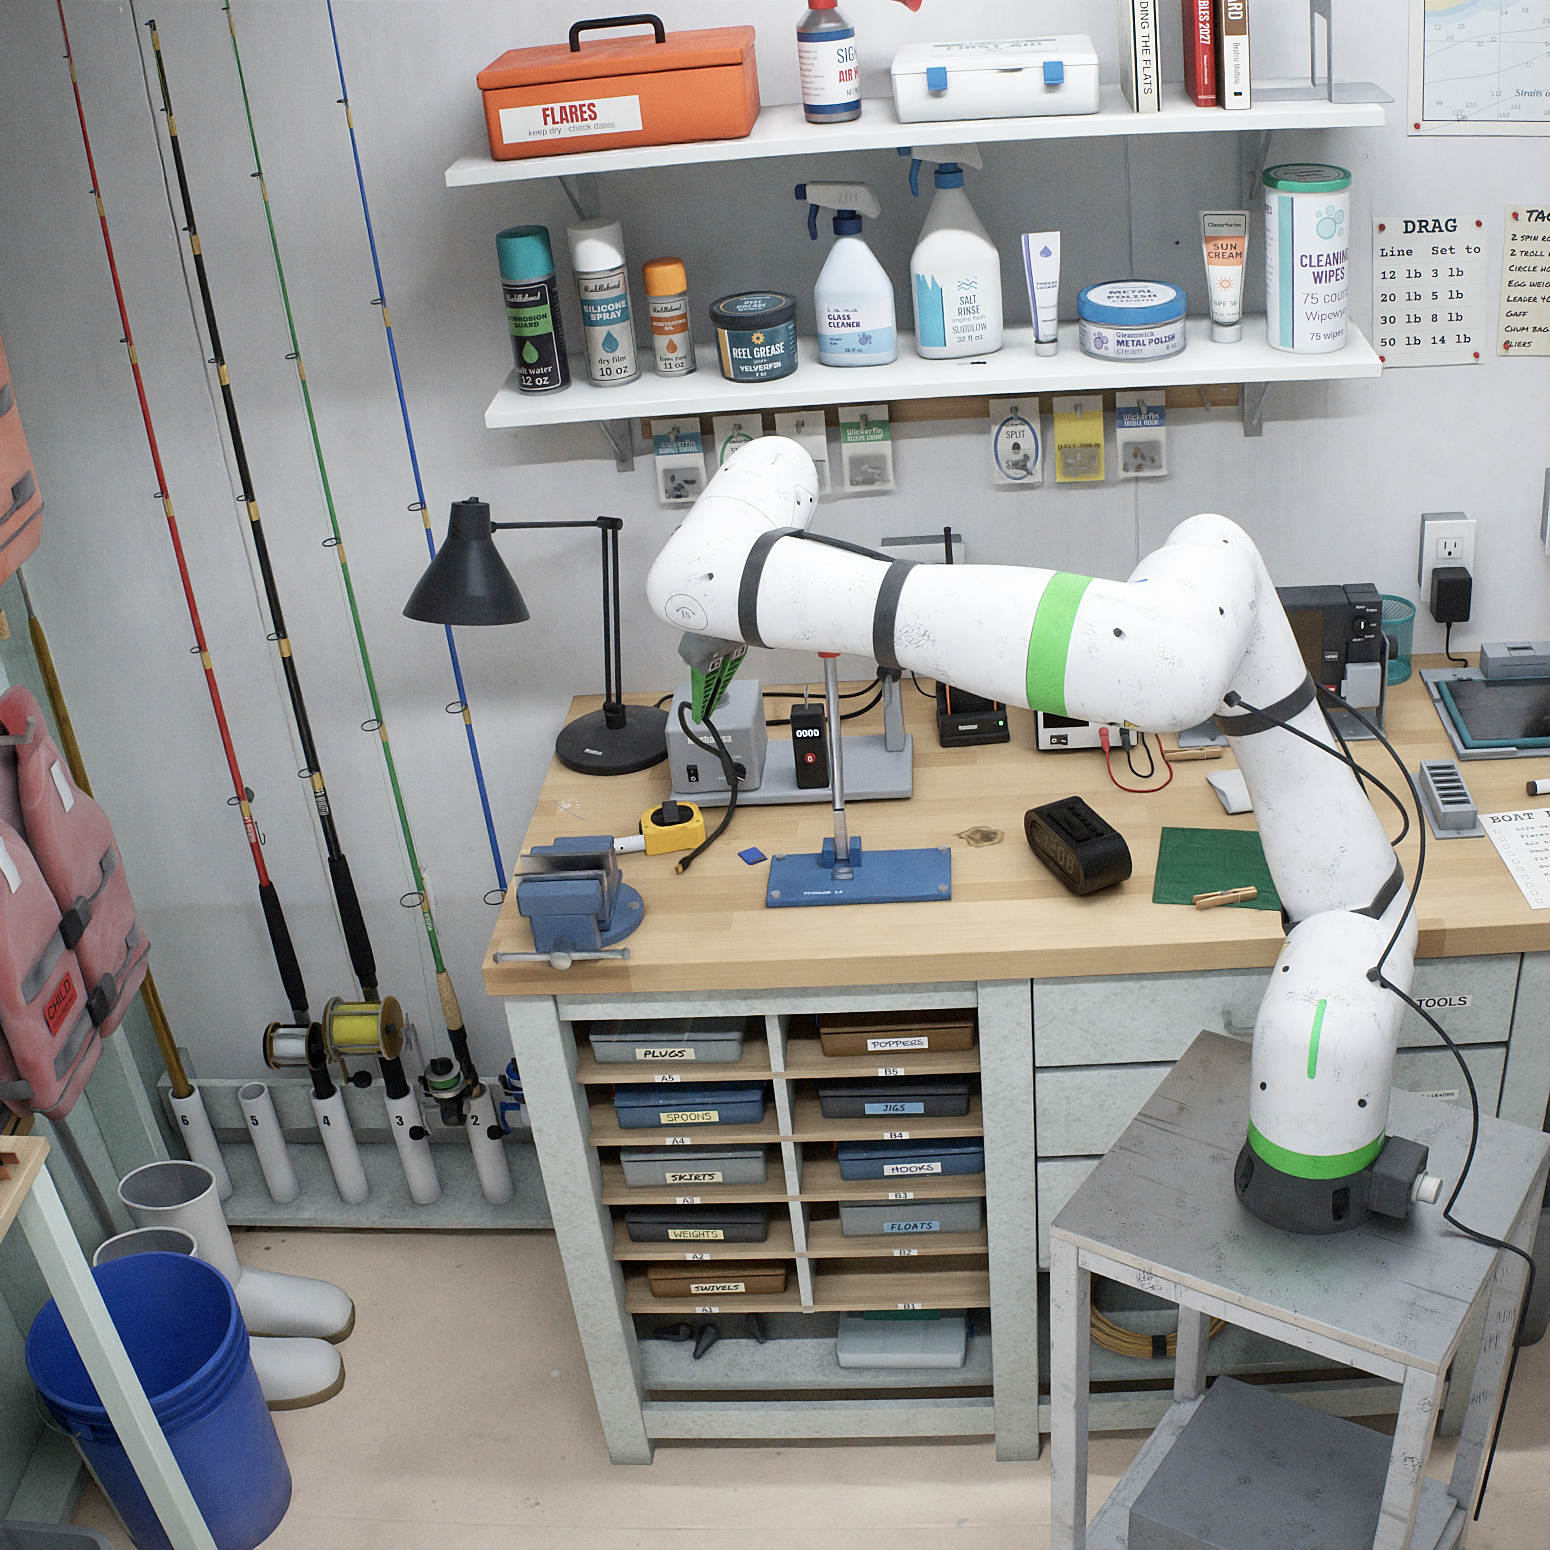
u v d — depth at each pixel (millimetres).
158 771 2813
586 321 2257
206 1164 3015
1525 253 2257
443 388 2472
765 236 2338
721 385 2255
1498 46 2129
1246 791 2262
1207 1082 1989
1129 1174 1881
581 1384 2739
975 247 2191
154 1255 2523
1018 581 1632
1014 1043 2155
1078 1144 2229
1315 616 2291
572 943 2061
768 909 2180
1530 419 2371
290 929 2944
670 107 2068
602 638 2643
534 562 2592
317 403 2494
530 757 2750
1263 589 1734
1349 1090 1694
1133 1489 2211
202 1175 2790
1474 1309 1700
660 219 2336
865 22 2191
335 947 2955
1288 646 1754
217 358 2303
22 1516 2520
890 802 2356
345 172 2329
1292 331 2166
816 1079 2355
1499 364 2338
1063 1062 2167
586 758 2494
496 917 2900
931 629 1650
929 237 2188
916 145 2051
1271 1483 2074
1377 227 2261
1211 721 2439
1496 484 2421
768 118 2177
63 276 2421
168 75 2274
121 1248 2664
